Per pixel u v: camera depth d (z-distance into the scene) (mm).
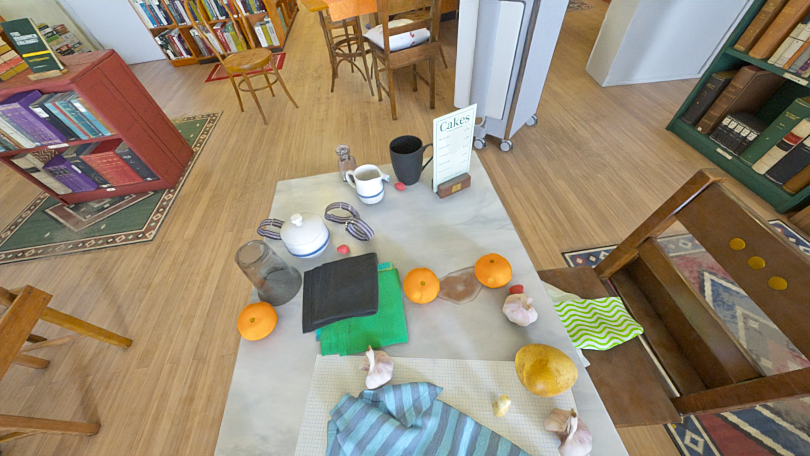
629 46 2141
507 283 559
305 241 579
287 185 819
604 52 2300
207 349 1281
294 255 607
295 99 2783
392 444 408
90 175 1920
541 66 1716
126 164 1893
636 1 1949
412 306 549
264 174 2065
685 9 1964
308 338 530
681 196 597
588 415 415
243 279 1502
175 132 2160
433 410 435
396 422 418
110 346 1338
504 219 660
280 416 454
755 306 1157
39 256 1759
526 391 442
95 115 1628
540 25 1437
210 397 1154
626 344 705
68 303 1519
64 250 1770
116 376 1246
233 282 1497
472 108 596
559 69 2622
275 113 2642
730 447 901
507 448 397
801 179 1341
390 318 518
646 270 775
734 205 515
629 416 615
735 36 1489
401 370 479
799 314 439
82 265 1682
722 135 1622
